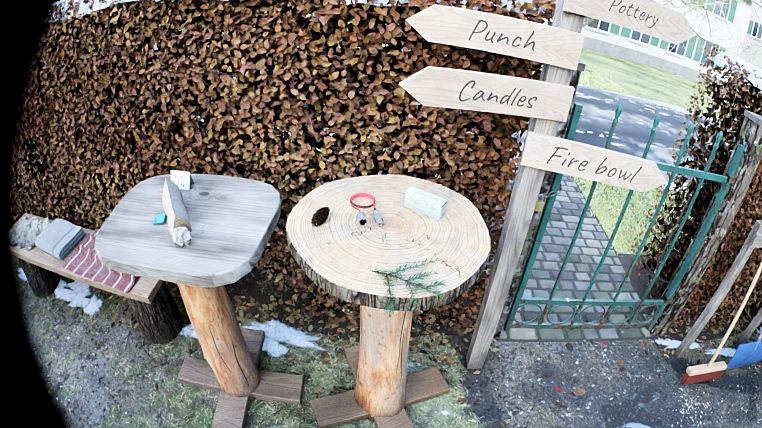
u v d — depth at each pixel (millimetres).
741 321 2485
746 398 1919
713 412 1841
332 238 1110
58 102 1282
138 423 1224
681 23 1172
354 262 1044
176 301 1926
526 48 1180
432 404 1792
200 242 1029
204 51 1372
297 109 1497
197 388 1523
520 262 1926
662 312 2292
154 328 1589
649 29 1170
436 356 2052
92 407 1152
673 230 2481
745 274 2268
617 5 1108
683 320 2436
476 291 2100
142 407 1304
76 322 1497
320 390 1726
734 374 2102
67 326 1441
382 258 1078
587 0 1087
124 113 1463
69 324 1459
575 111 1552
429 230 1222
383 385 1520
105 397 1239
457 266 1103
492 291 1713
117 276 1406
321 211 1150
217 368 1412
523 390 1936
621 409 1870
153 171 1617
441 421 1710
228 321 1342
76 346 1375
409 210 1295
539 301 2111
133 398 1315
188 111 1506
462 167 1739
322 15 1316
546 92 1238
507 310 2100
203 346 1343
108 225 969
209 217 1133
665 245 2554
